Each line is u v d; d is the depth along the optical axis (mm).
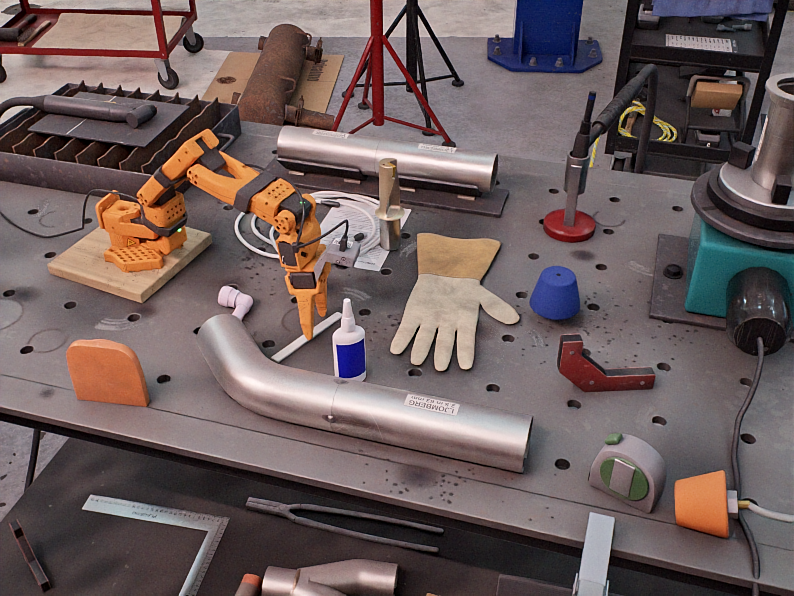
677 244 1324
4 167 1486
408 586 1623
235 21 4611
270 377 1018
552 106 3763
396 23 3593
